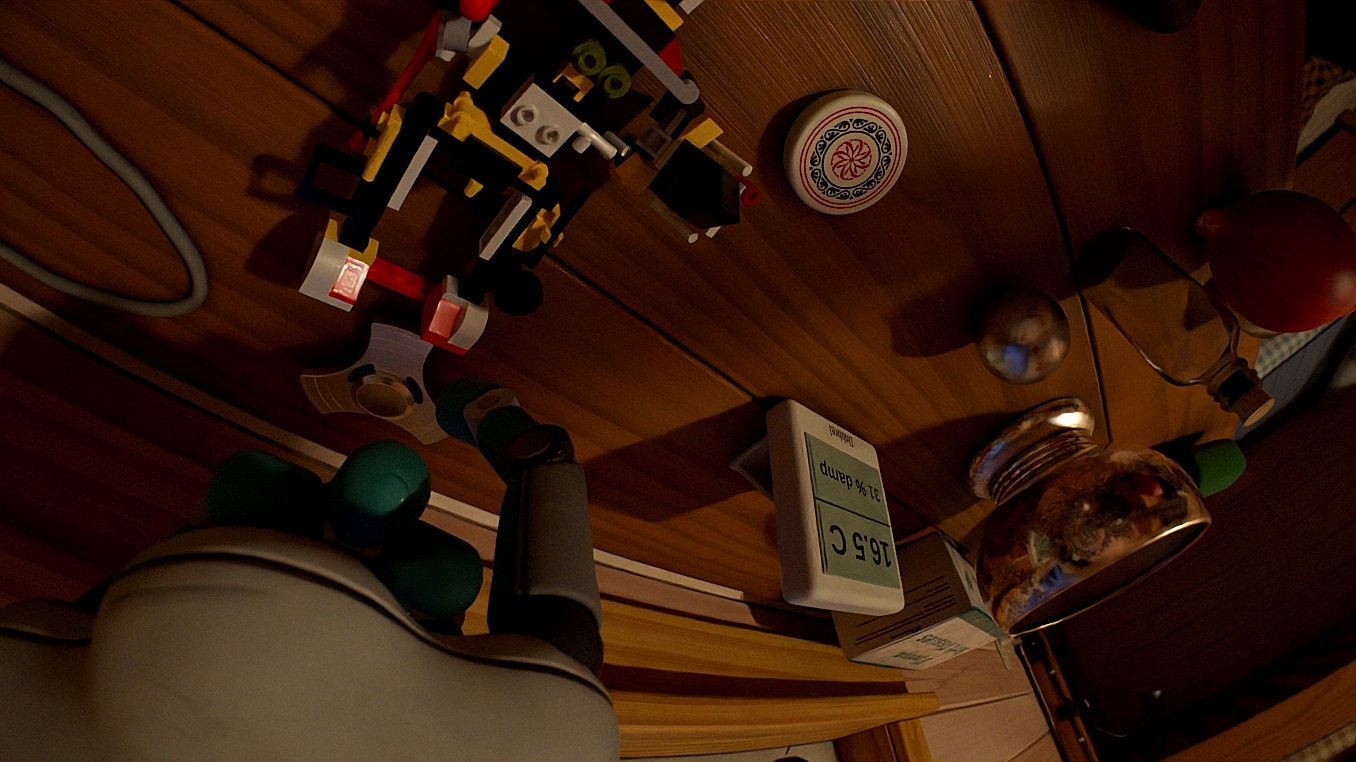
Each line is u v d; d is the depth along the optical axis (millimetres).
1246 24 123
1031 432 281
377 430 222
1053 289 215
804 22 128
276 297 165
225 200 135
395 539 111
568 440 118
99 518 135
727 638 381
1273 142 161
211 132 120
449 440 233
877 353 230
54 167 109
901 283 202
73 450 137
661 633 334
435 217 156
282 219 145
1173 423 347
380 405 192
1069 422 278
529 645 64
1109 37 131
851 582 201
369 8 109
